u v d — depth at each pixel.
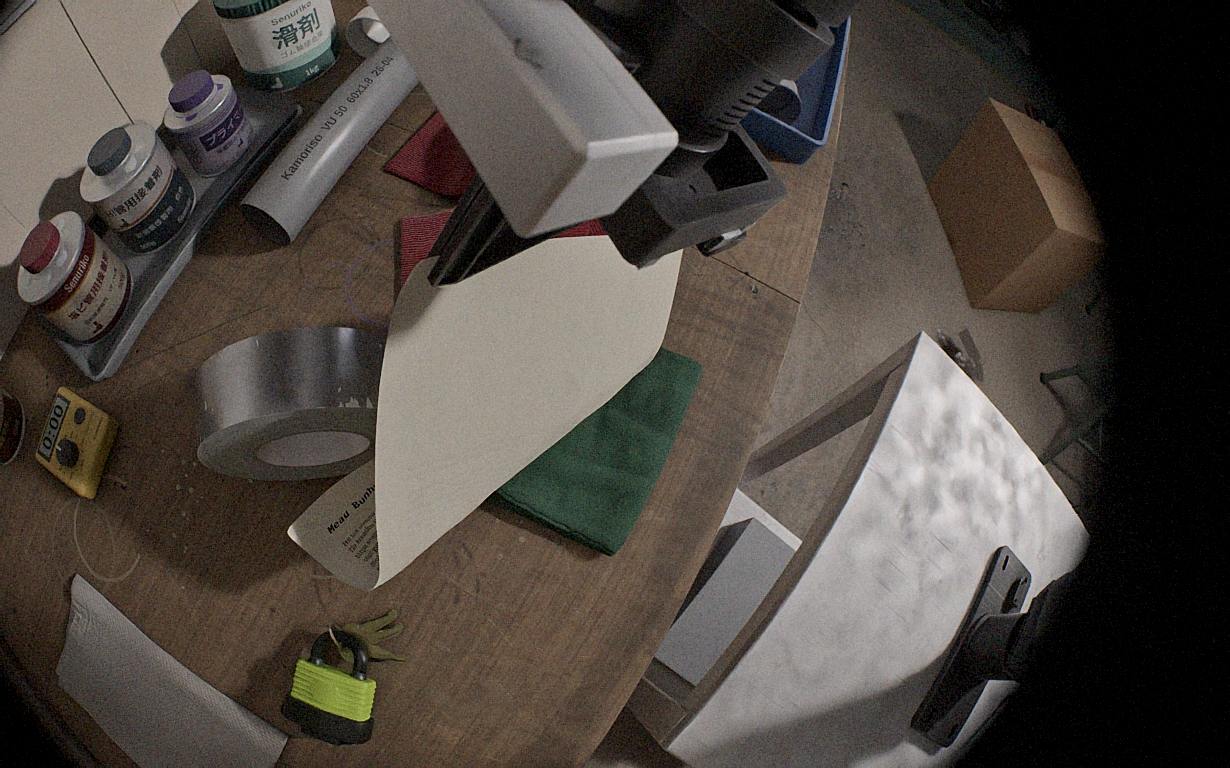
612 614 0.346
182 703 0.309
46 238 0.341
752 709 0.302
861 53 1.879
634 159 0.087
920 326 1.342
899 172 1.582
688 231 0.135
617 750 0.966
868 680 0.298
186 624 0.340
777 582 0.376
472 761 0.304
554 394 0.322
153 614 0.341
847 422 0.551
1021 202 1.037
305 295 0.448
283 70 0.524
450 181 0.476
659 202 0.127
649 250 0.135
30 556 0.350
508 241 0.216
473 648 0.339
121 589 0.347
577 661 0.334
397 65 0.487
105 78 0.430
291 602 0.351
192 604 0.347
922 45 1.988
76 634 0.319
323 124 0.448
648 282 0.339
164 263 0.464
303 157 0.436
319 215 0.480
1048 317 1.341
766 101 0.514
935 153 1.637
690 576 0.354
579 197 0.091
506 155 0.091
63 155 0.427
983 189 1.222
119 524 0.370
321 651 0.322
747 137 0.167
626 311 0.332
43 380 0.424
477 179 0.173
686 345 0.421
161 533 0.368
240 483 0.386
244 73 0.580
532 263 0.258
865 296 1.384
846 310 1.367
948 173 1.406
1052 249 0.976
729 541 0.891
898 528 0.346
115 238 0.482
